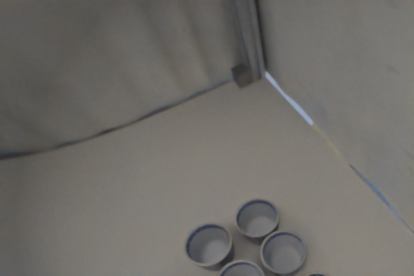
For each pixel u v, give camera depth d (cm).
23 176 68.4
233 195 67.8
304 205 67.1
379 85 50.4
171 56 70.8
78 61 63.3
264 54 80.2
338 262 61.6
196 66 75.4
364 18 45.7
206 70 77.3
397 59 44.8
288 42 67.2
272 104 79.9
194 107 78.7
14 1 57.0
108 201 66.5
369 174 68.4
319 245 63.1
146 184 68.5
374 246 63.2
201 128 75.8
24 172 68.9
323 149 73.9
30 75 62.6
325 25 53.5
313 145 74.4
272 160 72.2
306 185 69.4
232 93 81.2
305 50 63.4
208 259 60.6
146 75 70.7
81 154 71.4
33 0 57.6
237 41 77.3
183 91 77.7
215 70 79.4
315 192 68.6
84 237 62.9
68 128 70.2
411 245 63.5
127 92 70.9
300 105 79.0
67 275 59.7
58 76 64.2
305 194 68.3
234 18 71.7
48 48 60.9
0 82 62.0
